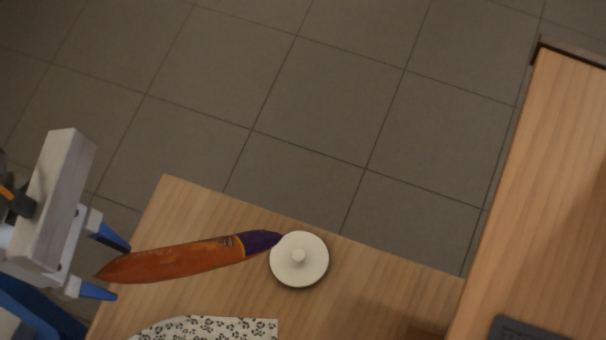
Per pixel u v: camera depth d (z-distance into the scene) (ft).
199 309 3.329
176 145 6.729
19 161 6.714
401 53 7.009
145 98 6.904
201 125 6.792
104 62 7.055
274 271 3.349
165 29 7.164
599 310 2.077
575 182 2.217
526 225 2.174
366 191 6.536
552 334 2.049
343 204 6.499
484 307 2.092
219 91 6.909
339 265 3.387
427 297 3.325
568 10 7.160
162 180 3.550
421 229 6.404
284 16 7.180
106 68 7.030
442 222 6.421
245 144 6.716
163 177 3.556
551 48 2.379
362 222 6.439
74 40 7.156
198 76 6.970
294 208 6.496
